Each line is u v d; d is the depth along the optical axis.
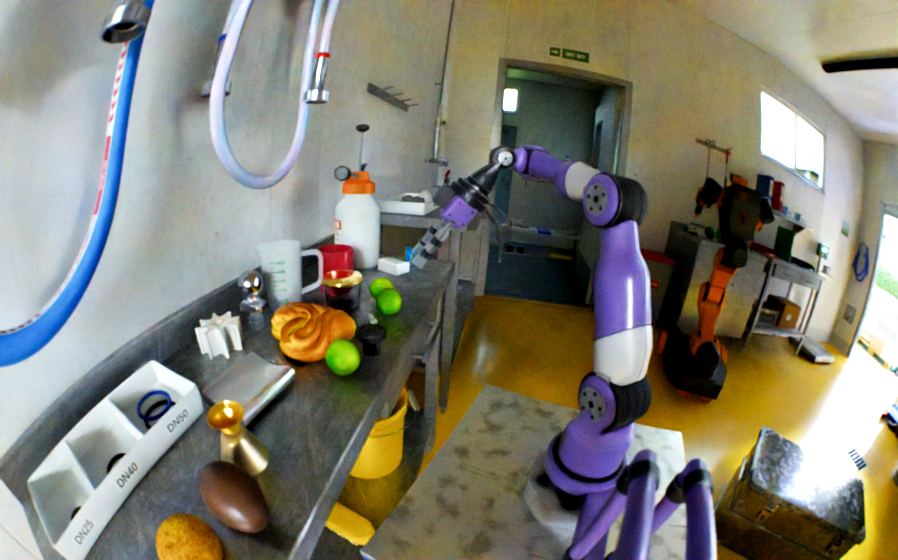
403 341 0.541
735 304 2.078
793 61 1.340
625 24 1.887
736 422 1.400
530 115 4.569
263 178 0.536
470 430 0.570
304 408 0.356
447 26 1.900
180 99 0.323
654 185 2.402
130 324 0.317
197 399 0.286
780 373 1.880
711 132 2.121
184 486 0.192
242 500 0.174
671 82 2.028
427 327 0.863
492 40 2.126
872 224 1.572
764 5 0.889
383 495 0.808
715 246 1.940
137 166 0.281
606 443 0.340
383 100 1.236
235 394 0.320
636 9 1.794
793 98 1.682
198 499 0.187
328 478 0.269
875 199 1.418
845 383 1.554
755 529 0.591
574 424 0.376
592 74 2.134
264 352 0.448
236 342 0.434
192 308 0.427
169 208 0.384
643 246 2.604
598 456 0.342
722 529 0.715
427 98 1.870
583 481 0.356
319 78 0.568
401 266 0.847
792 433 1.189
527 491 0.419
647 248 2.604
